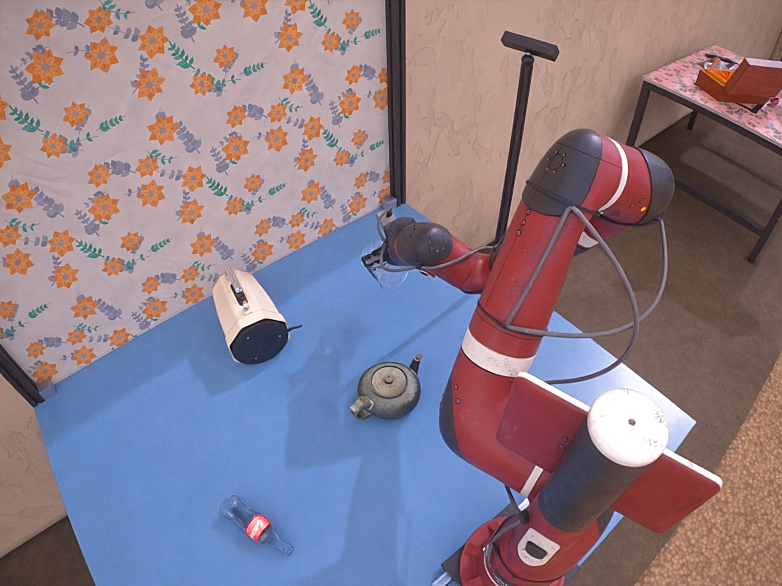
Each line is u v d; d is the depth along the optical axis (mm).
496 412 687
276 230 1442
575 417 502
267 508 994
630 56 2503
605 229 723
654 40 2596
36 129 836
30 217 926
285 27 1076
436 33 1527
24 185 880
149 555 910
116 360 1256
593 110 2563
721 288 2379
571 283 2415
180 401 1172
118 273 1164
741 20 3550
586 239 758
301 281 1449
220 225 1298
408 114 1670
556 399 508
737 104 2329
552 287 621
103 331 1225
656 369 2051
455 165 2021
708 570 1466
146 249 1183
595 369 1221
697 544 1538
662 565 1503
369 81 1335
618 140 3032
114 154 987
